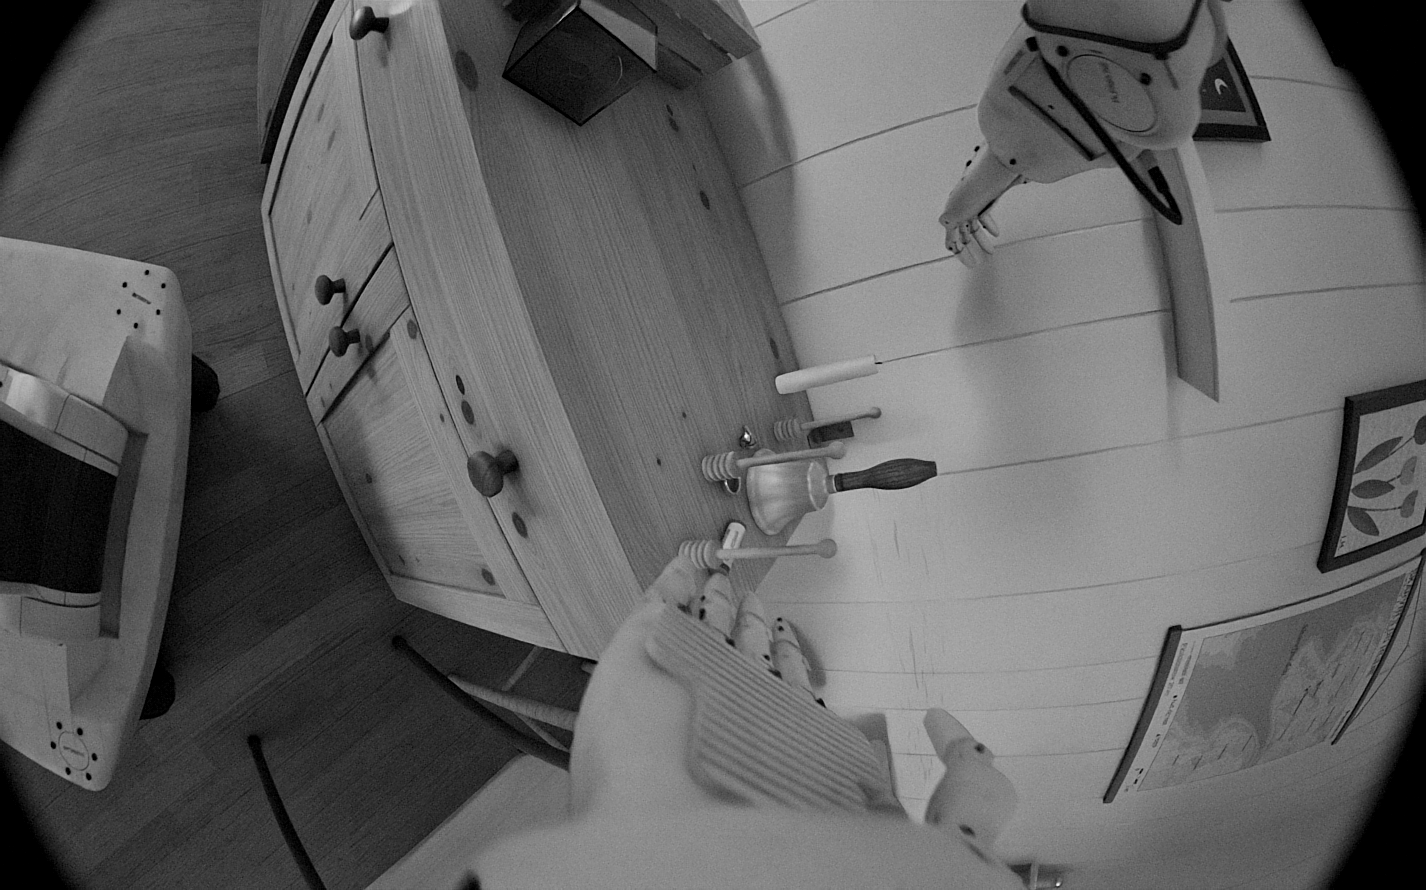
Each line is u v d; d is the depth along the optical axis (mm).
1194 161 174
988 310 424
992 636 565
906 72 350
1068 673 514
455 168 225
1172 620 396
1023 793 633
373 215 289
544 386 247
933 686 652
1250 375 257
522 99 235
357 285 341
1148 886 427
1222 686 345
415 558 529
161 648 337
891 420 534
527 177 239
